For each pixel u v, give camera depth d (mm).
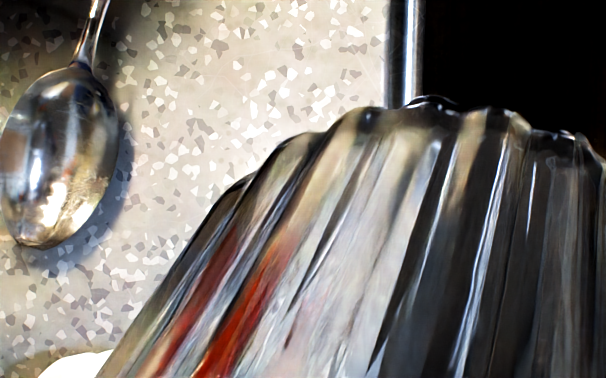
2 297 422
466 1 1317
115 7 417
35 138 415
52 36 418
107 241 420
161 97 418
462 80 1320
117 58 417
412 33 521
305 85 416
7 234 421
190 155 418
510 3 1315
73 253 420
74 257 420
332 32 415
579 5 1313
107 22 417
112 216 420
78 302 421
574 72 1316
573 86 1317
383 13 414
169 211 419
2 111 419
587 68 1315
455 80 1320
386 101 416
